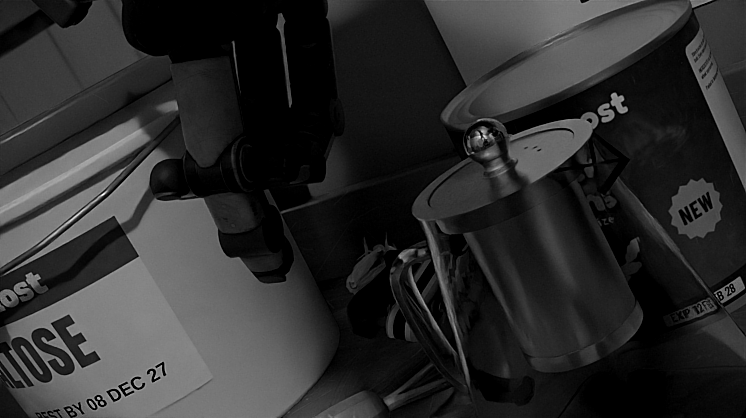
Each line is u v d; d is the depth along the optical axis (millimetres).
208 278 668
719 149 522
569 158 391
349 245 896
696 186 515
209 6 457
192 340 663
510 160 422
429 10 771
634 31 552
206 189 488
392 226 858
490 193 402
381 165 877
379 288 703
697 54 520
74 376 659
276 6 530
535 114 505
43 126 605
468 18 757
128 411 665
